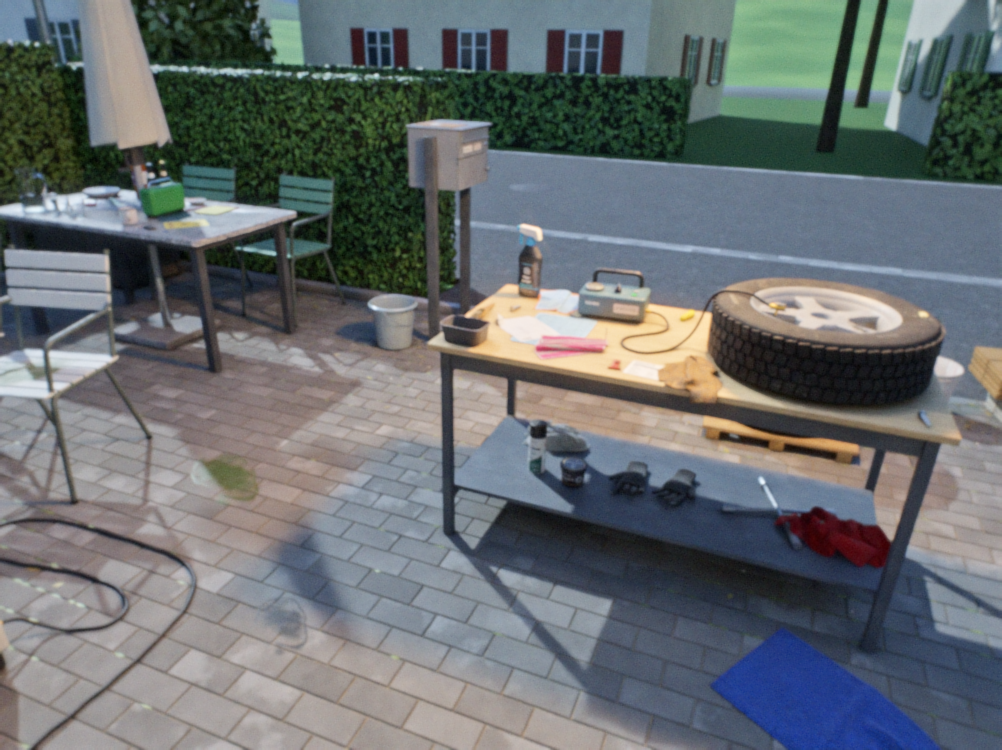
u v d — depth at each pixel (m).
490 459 2.678
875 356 1.811
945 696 1.971
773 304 2.140
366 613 2.206
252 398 3.543
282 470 2.943
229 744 1.785
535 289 2.667
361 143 4.637
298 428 3.276
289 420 3.341
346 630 2.140
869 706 1.920
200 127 5.063
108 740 1.789
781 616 2.236
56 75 5.334
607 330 2.393
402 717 1.865
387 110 4.474
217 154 5.112
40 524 2.581
